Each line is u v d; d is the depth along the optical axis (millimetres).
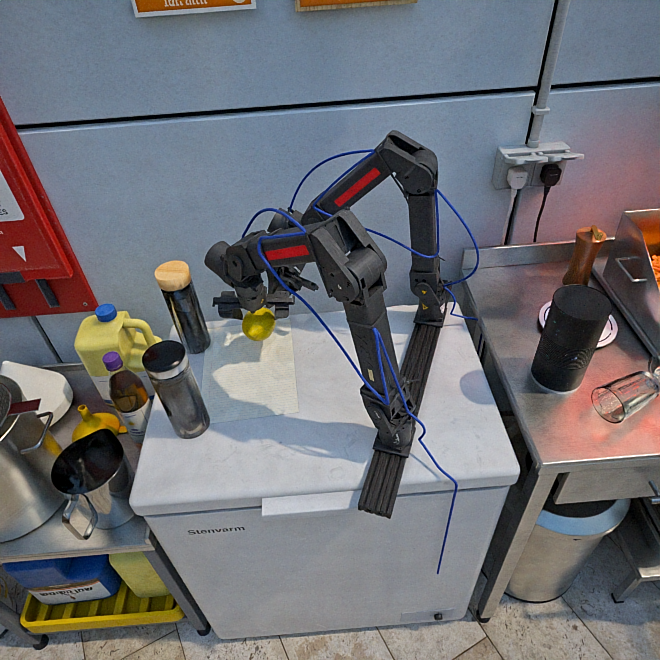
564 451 939
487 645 1489
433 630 1524
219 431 1060
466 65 1072
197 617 1455
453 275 1444
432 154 1010
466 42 1042
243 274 944
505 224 1280
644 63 1091
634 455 925
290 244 810
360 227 781
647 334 1110
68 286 1367
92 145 1136
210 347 1242
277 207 1267
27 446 1071
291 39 1019
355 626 1488
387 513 891
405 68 1068
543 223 1346
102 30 989
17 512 1100
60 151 1141
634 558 1413
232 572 1189
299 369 1176
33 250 1258
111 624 1439
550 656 1460
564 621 1523
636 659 1445
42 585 1375
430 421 1051
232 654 1506
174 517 1002
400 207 1288
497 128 1167
